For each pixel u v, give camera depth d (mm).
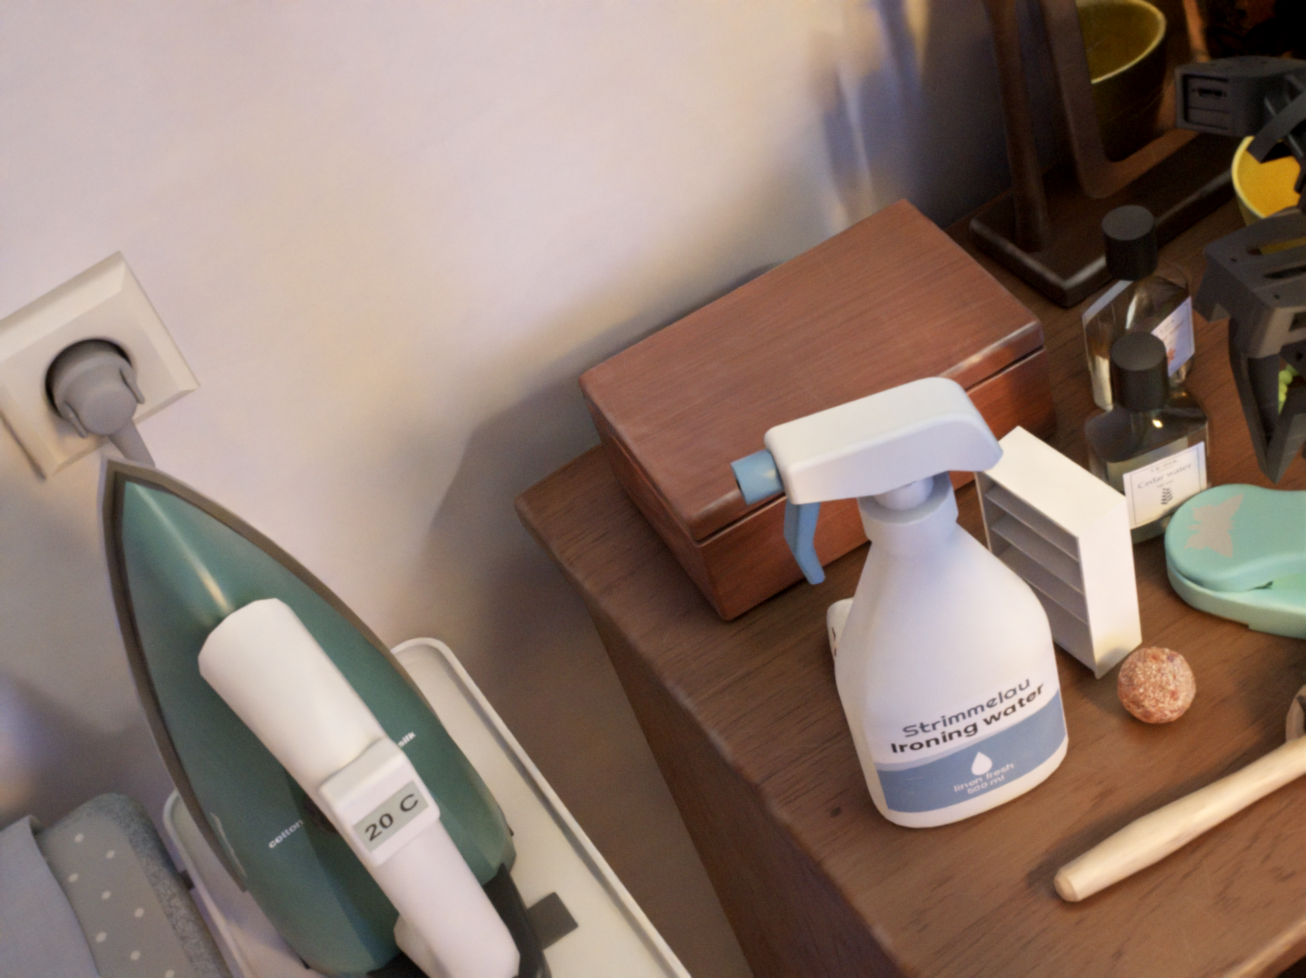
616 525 996
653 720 1131
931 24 1029
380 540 1038
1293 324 742
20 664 960
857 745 810
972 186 1116
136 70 813
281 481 980
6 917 912
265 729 686
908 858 832
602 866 860
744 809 1022
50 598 947
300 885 795
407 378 984
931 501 708
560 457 1071
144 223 857
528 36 904
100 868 921
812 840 849
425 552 1060
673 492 891
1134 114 987
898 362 909
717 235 1037
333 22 848
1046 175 1060
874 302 939
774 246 1063
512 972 785
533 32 905
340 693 688
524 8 894
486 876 856
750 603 932
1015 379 920
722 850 1189
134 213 851
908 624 742
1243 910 778
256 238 891
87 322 853
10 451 887
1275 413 814
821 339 931
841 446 677
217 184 865
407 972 838
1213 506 873
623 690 1214
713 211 1026
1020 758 814
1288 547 837
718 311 961
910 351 912
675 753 1129
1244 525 857
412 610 1080
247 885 837
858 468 683
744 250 1053
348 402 974
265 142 865
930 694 766
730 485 885
